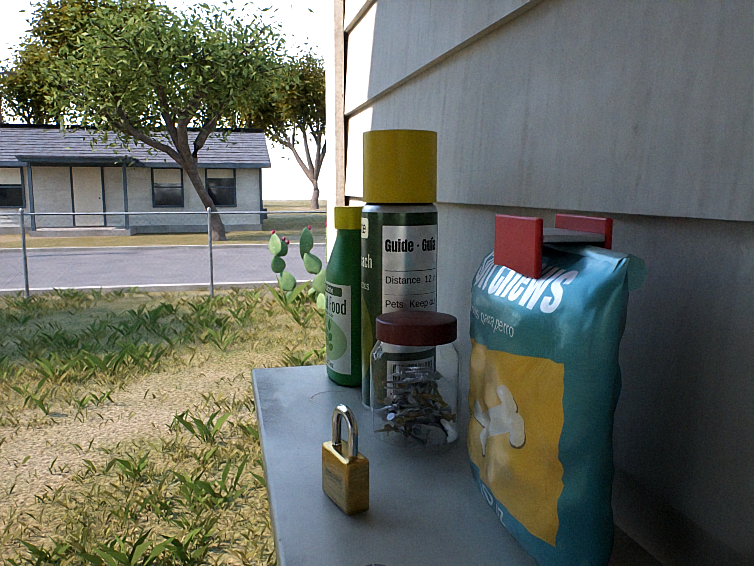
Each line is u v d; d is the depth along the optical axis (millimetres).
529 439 325
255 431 4032
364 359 584
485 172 588
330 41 1251
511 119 538
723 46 310
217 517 3014
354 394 635
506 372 341
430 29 729
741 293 307
